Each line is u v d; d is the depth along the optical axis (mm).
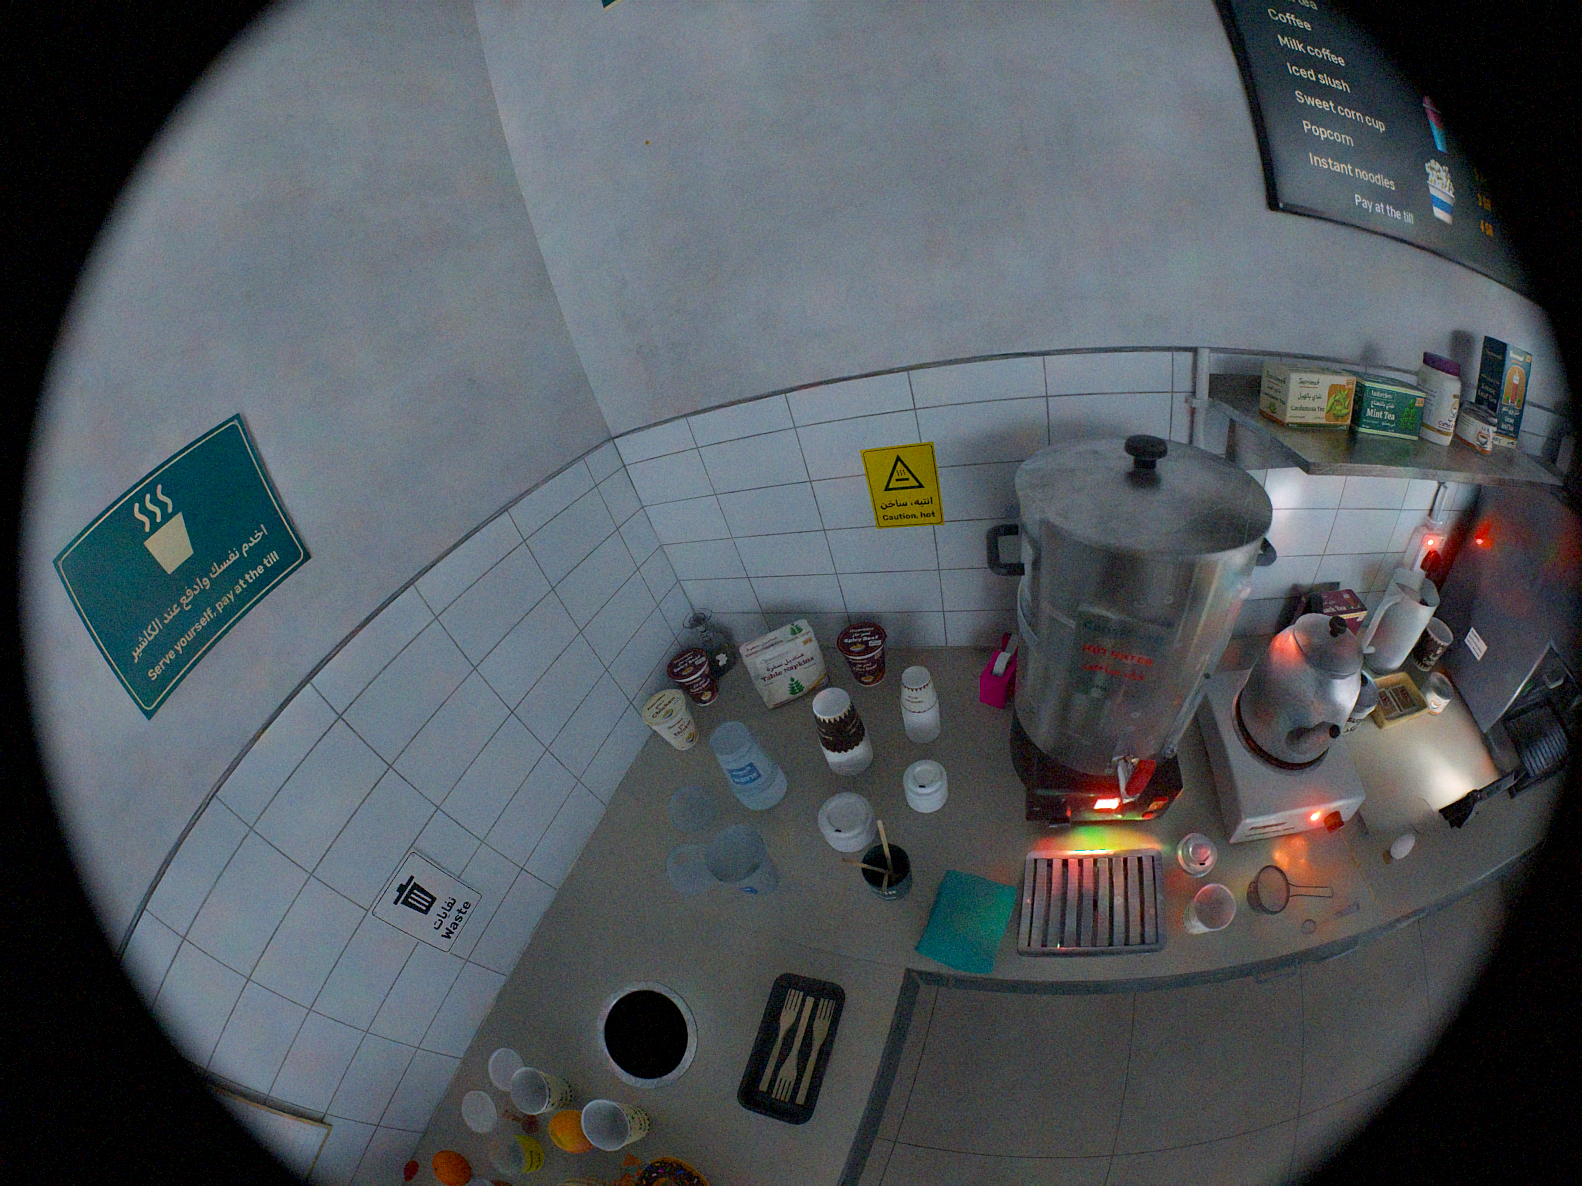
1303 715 331
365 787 363
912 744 733
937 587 818
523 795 599
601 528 812
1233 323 381
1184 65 184
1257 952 247
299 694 303
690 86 395
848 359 624
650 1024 593
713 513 875
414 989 314
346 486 376
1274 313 339
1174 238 355
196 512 185
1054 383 540
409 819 410
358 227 301
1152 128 271
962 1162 449
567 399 729
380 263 354
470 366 536
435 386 485
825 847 615
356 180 265
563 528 727
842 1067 334
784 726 845
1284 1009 383
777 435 731
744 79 380
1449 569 304
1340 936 180
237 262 158
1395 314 208
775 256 553
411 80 248
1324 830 303
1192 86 201
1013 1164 400
